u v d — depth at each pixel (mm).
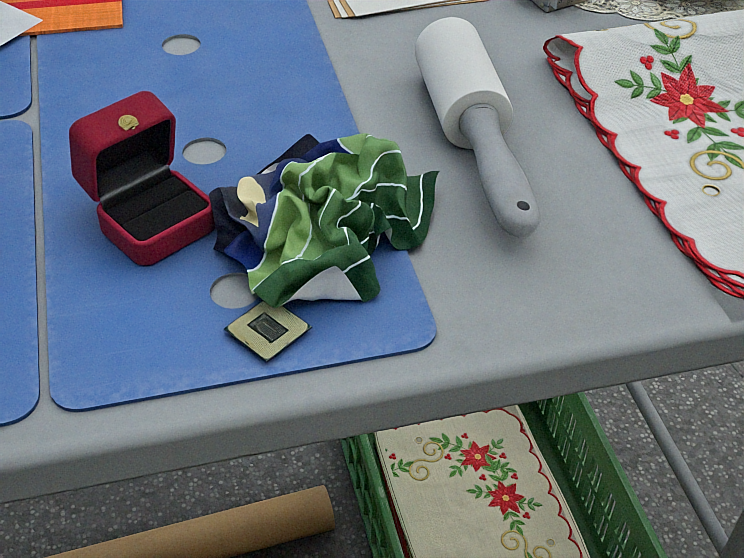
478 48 762
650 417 1199
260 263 654
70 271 652
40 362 602
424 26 874
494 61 838
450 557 1264
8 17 860
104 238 674
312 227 647
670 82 791
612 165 743
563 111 789
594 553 1335
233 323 616
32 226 682
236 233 668
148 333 615
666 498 1410
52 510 1382
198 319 624
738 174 728
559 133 769
